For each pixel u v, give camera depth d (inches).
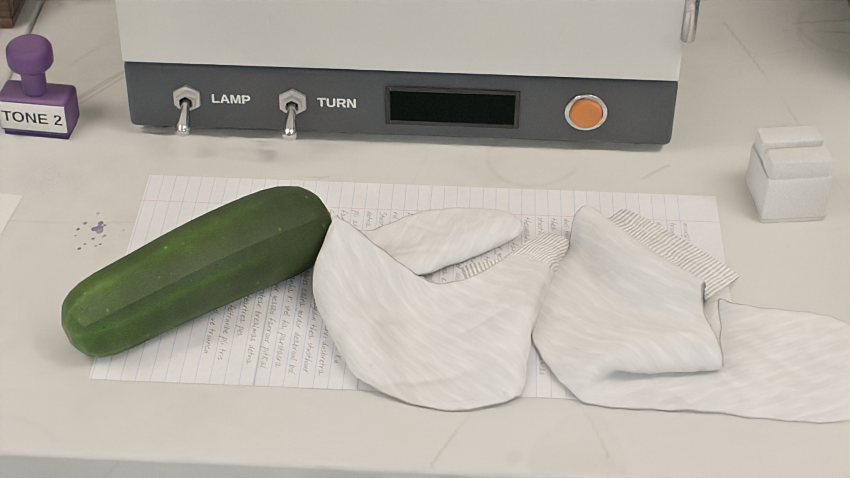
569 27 35.22
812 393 31.24
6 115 37.27
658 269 32.72
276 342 32.27
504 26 35.28
